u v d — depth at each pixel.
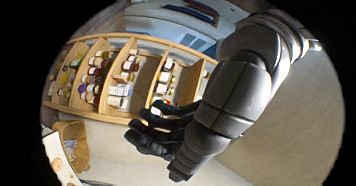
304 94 0.373
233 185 0.659
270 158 0.609
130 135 0.057
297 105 0.457
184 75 0.870
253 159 0.780
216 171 0.956
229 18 0.967
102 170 0.420
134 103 0.699
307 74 0.282
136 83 0.671
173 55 0.750
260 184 0.549
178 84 0.861
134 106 0.704
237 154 0.996
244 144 0.953
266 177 0.540
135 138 0.059
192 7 0.501
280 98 0.637
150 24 0.719
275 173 0.478
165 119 0.098
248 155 0.856
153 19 0.586
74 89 0.205
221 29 0.963
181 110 0.109
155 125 0.093
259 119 0.851
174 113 0.106
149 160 0.841
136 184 0.476
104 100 0.369
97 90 0.401
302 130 0.383
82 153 0.340
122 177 0.483
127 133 0.057
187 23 0.782
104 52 0.284
